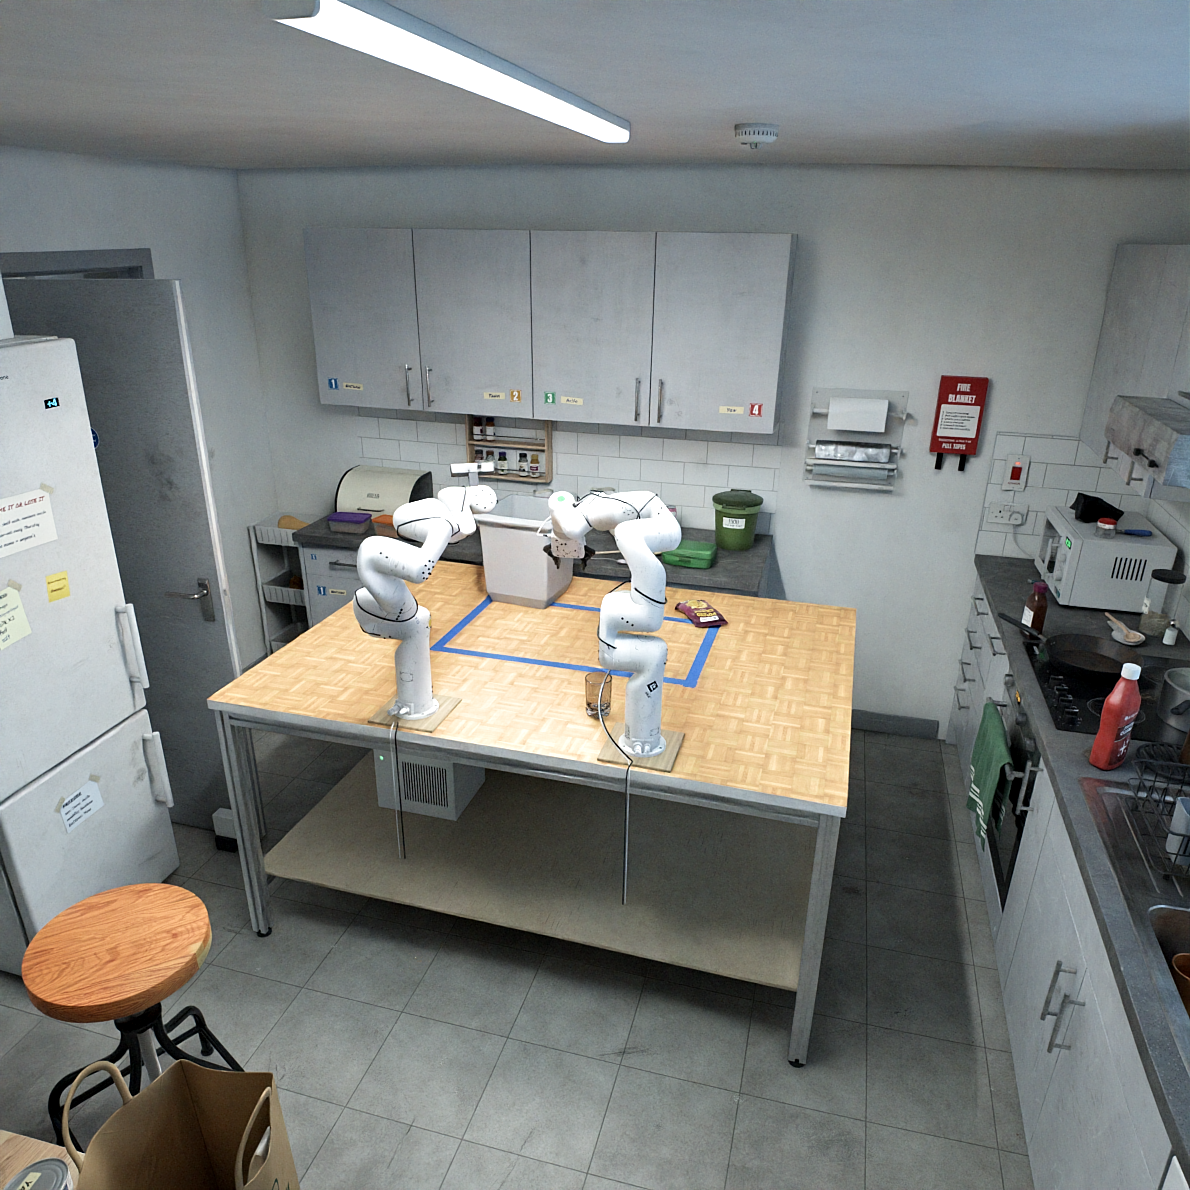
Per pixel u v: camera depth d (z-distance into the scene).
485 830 3.058
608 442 4.011
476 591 3.376
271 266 4.134
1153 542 3.090
